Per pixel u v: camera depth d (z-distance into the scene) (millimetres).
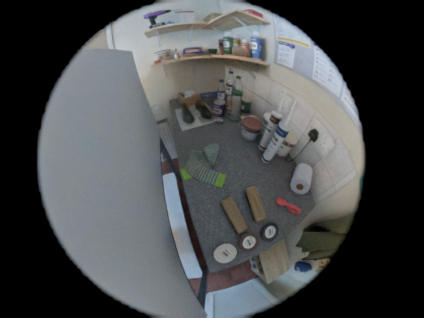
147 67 571
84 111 87
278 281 259
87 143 103
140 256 130
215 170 449
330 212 155
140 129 374
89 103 97
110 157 169
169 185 1146
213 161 458
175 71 692
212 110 719
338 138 126
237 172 434
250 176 417
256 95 571
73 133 67
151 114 578
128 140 265
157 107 905
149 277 101
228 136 557
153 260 159
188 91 834
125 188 199
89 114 103
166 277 146
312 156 300
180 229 869
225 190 396
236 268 699
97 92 113
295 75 222
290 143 356
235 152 493
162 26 207
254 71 467
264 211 298
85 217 63
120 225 132
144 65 544
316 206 268
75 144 73
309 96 213
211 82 867
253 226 302
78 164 78
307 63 108
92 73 72
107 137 166
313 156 294
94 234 63
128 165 240
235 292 378
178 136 588
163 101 905
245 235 272
